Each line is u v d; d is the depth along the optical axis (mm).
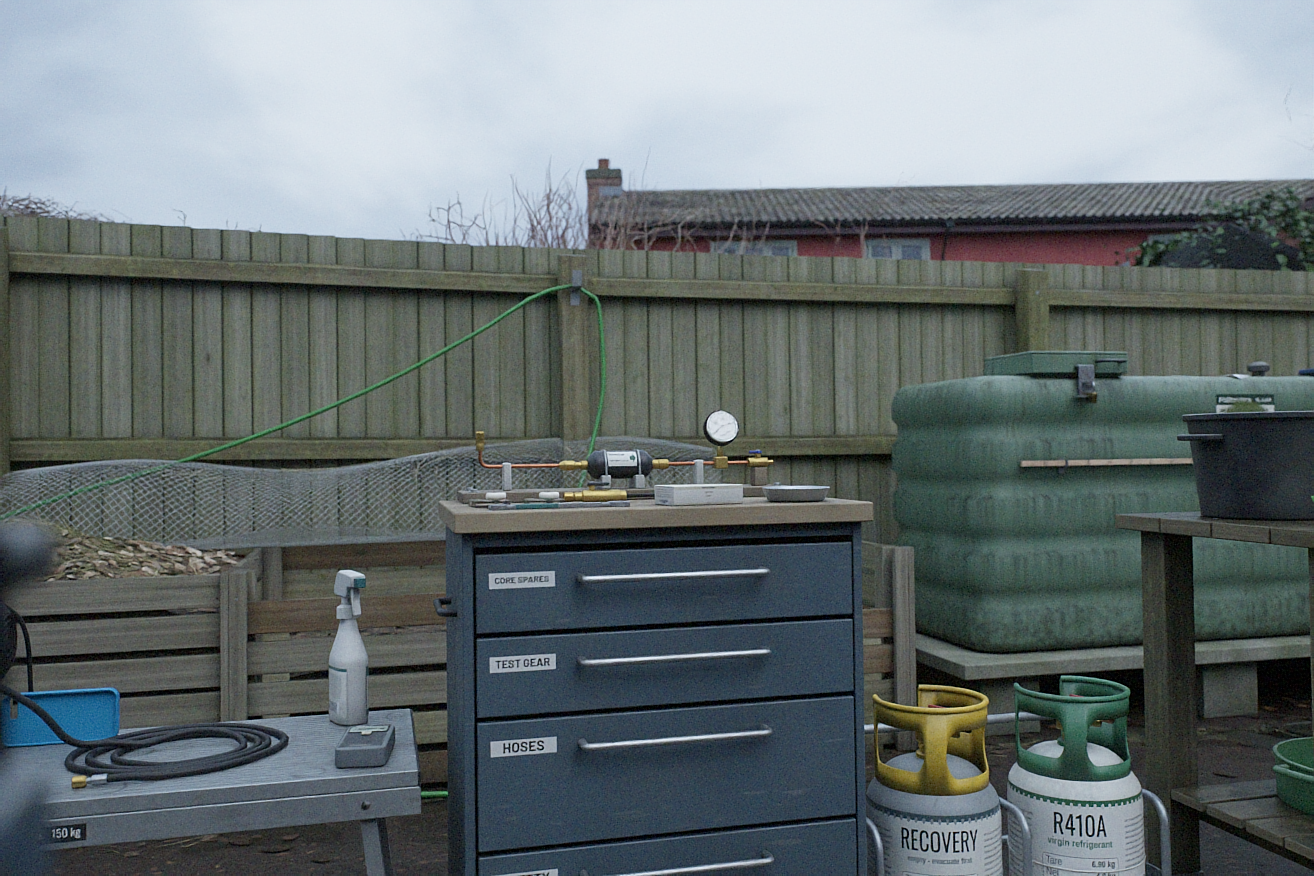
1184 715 2224
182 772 1540
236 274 4015
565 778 1613
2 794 198
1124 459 3766
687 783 1658
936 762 1866
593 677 1625
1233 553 3893
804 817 1704
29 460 3837
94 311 3939
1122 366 3818
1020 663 3565
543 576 1609
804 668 1708
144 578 2933
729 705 1678
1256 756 3356
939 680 3851
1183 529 2115
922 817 1853
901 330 4724
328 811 1527
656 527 1638
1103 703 1940
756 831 1684
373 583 3985
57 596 2880
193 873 2523
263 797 1507
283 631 3008
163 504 3609
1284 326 5211
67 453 3867
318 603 3032
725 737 1635
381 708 3098
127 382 3960
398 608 3085
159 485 3982
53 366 3904
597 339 4390
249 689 2984
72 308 3924
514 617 1598
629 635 1640
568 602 1618
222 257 4051
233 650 2948
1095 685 2098
